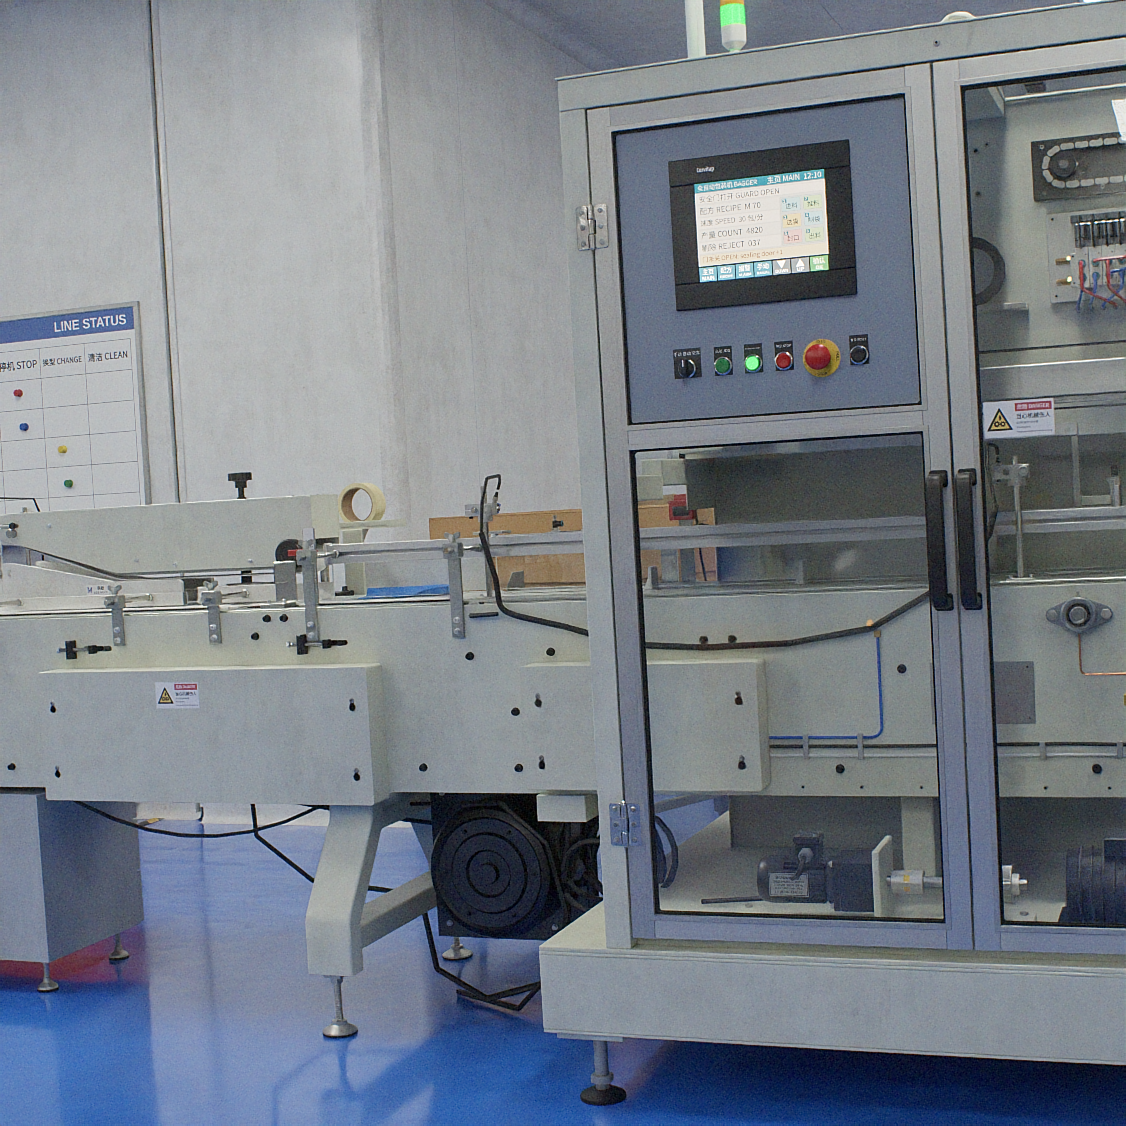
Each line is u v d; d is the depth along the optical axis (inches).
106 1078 124.81
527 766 127.30
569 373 276.00
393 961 153.56
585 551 111.38
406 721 133.65
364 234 216.80
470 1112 114.03
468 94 242.01
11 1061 129.85
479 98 245.69
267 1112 116.02
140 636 142.02
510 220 254.97
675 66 107.41
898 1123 107.53
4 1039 135.61
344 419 219.25
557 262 272.86
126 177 231.30
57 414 236.83
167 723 138.39
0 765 147.98
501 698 130.66
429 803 143.51
